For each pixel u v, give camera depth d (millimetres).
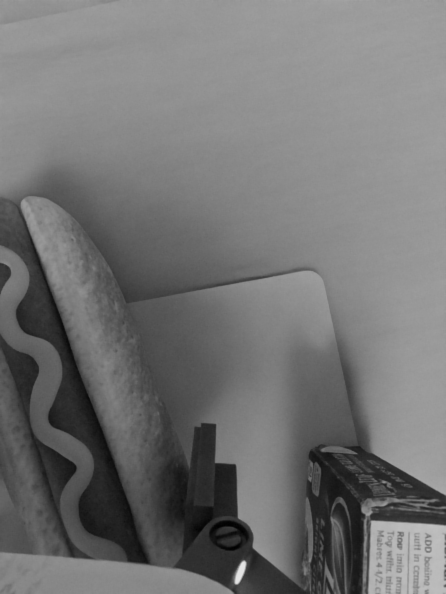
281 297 194
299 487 187
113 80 207
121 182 202
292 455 188
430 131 206
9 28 209
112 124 205
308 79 208
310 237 201
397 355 196
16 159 203
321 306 194
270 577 110
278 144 205
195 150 204
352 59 209
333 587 136
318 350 192
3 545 183
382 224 202
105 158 203
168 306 193
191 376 191
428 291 199
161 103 206
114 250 199
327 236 201
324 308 194
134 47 209
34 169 202
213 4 211
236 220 201
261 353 192
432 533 116
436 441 192
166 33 209
